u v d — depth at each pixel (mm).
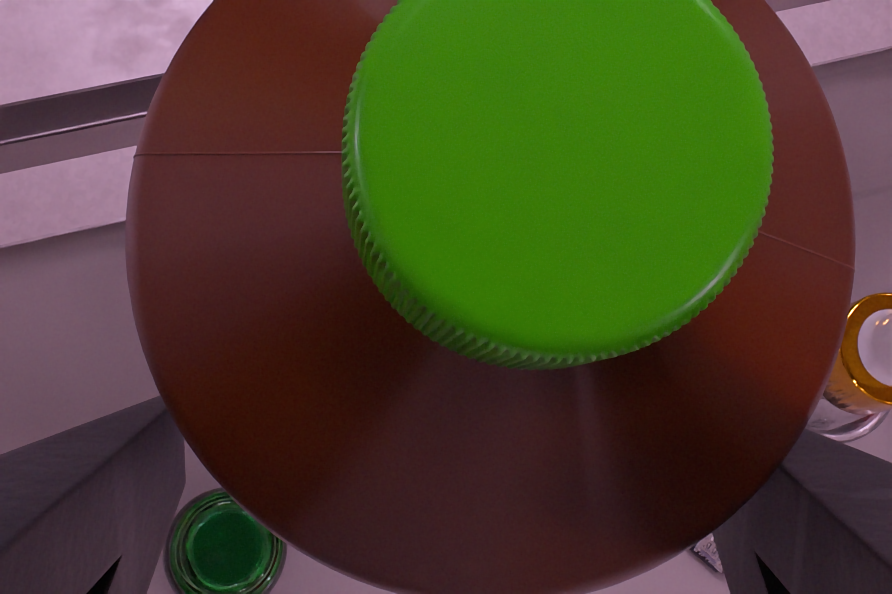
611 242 82
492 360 90
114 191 1101
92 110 340
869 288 346
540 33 85
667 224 83
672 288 82
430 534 103
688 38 86
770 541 120
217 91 109
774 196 109
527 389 97
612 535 106
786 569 116
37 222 1080
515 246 81
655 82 85
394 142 82
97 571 115
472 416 98
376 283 93
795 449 121
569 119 84
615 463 103
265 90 106
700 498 108
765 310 107
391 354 97
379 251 81
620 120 84
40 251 309
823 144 117
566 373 97
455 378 97
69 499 107
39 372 298
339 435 101
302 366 101
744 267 105
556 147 83
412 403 98
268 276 101
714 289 82
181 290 106
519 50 84
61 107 339
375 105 82
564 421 99
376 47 84
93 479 112
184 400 107
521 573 106
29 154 345
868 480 113
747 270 105
